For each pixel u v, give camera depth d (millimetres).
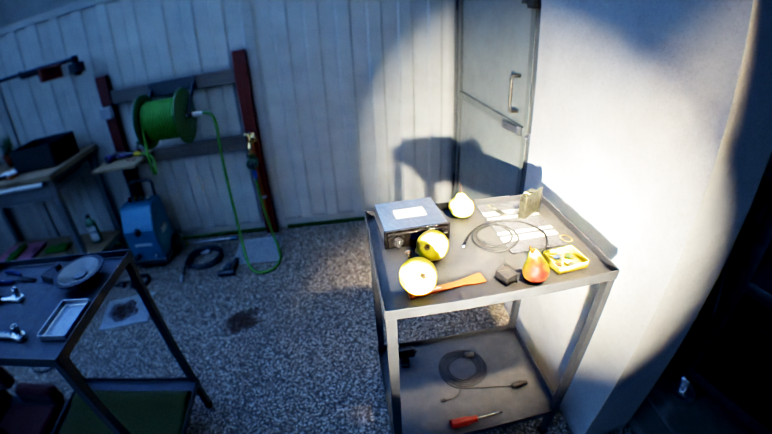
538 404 1189
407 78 2281
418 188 2693
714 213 681
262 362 1603
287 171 2473
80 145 2099
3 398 1083
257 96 2179
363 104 2331
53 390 1153
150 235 2135
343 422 1336
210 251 2431
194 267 2244
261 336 1749
